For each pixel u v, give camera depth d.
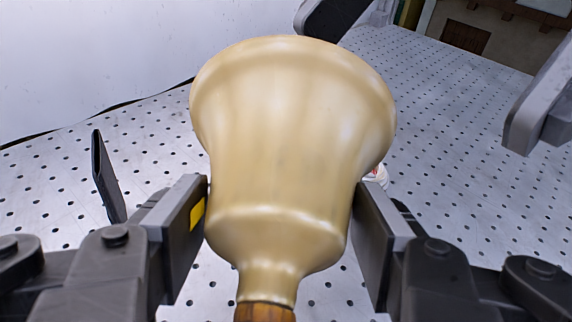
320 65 0.100
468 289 0.056
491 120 0.586
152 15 0.453
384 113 0.113
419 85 0.661
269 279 0.086
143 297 0.050
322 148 0.097
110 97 0.475
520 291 0.059
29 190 0.349
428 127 0.542
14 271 0.054
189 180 0.098
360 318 0.287
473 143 0.521
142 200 0.358
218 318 0.273
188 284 0.292
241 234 0.088
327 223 0.088
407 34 0.898
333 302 0.295
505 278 0.062
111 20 0.421
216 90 0.109
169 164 0.405
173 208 0.080
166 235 0.072
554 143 0.084
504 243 0.371
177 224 0.078
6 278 0.053
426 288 0.055
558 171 0.491
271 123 0.097
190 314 0.272
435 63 0.761
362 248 0.096
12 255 0.056
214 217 0.090
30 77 0.378
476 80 0.715
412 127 0.536
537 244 0.375
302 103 0.099
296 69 0.100
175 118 0.479
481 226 0.387
